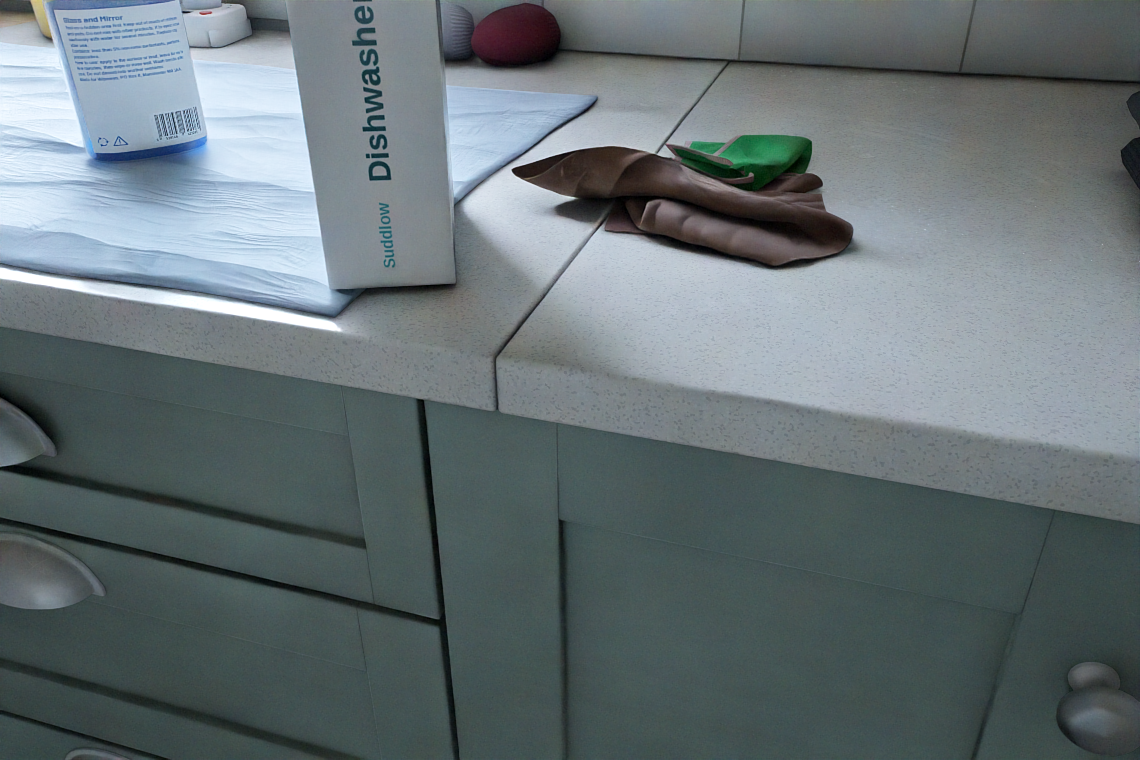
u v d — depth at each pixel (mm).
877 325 436
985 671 449
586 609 512
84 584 622
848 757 505
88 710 715
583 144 682
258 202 575
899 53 863
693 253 509
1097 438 356
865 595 449
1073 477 356
